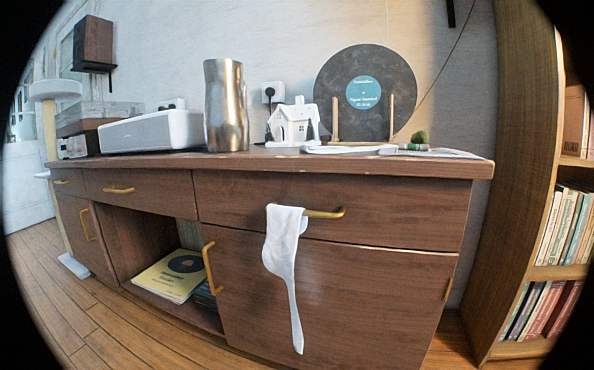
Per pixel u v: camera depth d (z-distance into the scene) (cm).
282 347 50.9
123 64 112.8
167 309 69.8
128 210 85.8
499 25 51.2
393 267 36.2
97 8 111.4
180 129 53.0
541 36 33.5
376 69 57.2
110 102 124.6
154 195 52.5
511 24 44.7
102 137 63.4
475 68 61.0
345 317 42.1
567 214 40.3
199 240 109.6
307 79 81.1
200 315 68.5
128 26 105.1
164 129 51.8
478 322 61.5
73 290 89.3
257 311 50.0
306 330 46.5
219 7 84.6
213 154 43.2
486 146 65.9
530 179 44.7
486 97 62.1
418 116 71.7
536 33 35.0
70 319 70.2
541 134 39.8
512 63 48.7
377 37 69.3
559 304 46.1
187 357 65.5
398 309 37.8
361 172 32.4
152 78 106.7
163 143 53.0
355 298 40.2
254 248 45.1
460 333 69.2
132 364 58.2
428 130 71.7
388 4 64.8
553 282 44.4
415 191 32.2
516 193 51.1
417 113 71.6
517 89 48.3
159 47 100.5
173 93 103.8
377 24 68.0
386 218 34.7
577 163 33.5
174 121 51.1
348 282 39.8
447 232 31.9
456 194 30.2
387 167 30.9
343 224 37.4
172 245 110.2
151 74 106.3
